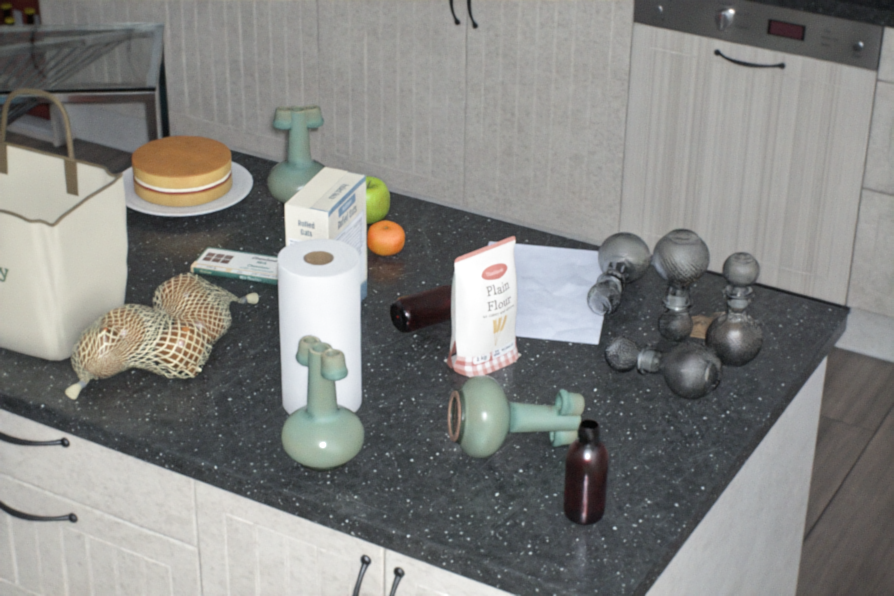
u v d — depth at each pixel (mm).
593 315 2800
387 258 2960
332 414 2403
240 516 2485
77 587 2741
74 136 5575
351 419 2419
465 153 4751
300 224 2663
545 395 2598
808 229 4332
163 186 3065
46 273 2589
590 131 4527
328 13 4786
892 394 4317
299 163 3083
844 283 4344
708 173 4407
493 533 2310
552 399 2589
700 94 4327
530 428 2441
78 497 2648
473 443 2399
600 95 4469
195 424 2527
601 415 2553
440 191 4846
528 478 2417
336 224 2677
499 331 2636
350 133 4921
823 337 2745
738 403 2582
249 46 4970
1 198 2815
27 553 2769
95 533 2663
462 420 2399
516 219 4758
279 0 4850
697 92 4329
